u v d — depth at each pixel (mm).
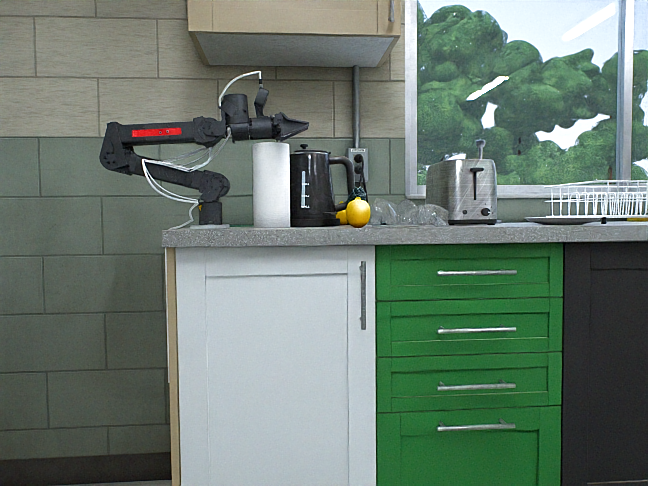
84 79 1791
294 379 1320
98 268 1825
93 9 1783
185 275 1277
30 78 1777
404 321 1336
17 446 1831
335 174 1878
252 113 1843
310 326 1317
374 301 1319
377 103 1878
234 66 1831
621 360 1390
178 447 1296
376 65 1847
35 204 1797
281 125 1325
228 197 1850
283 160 1388
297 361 1318
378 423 1335
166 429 1871
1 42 1764
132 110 1809
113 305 1835
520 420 1366
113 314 1837
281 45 1621
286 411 1322
